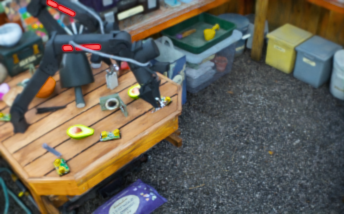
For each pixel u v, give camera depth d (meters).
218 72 2.994
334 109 2.787
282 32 3.056
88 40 1.162
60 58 1.223
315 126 2.646
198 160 2.425
